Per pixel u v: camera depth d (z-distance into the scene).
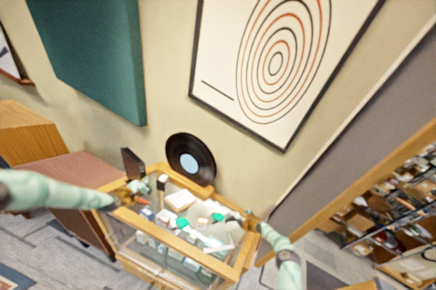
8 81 0.929
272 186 0.761
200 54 0.521
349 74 0.440
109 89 0.672
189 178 0.805
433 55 0.321
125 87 0.641
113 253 1.146
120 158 1.026
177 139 0.670
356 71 0.432
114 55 0.576
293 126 0.561
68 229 1.013
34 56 0.757
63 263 1.099
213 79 0.554
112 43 0.552
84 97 0.811
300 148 0.607
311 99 0.496
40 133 0.746
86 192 0.304
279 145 0.619
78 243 1.211
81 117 0.910
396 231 2.677
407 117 0.289
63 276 1.055
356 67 0.427
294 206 0.613
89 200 0.308
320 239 2.619
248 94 0.547
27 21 0.660
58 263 1.088
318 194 0.467
